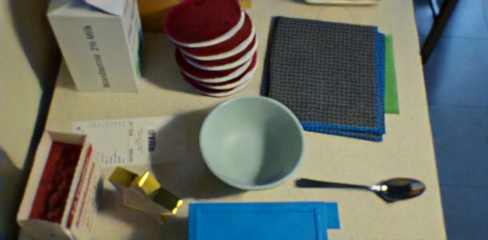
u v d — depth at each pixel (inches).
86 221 28.30
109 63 31.38
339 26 37.10
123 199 30.19
